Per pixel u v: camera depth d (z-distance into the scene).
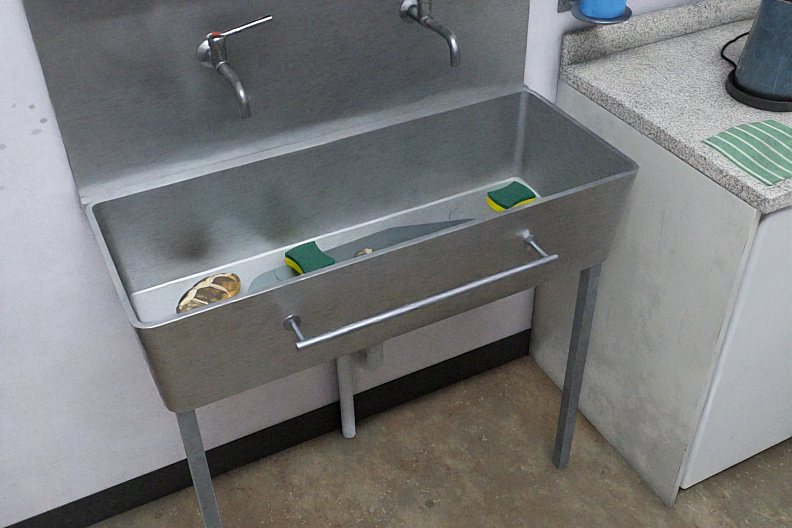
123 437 1.945
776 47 1.672
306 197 1.742
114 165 1.555
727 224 1.597
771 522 2.022
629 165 1.625
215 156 1.640
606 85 1.830
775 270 1.670
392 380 2.267
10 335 1.665
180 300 1.610
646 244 1.833
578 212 1.592
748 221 1.547
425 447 2.216
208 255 1.703
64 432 1.859
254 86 1.596
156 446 2.008
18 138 1.460
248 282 1.691
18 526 1.943
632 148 1.780
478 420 2.285
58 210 1.566
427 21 1.595
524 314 2.372
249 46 1.547
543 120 1.837
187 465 2.085
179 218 1.636
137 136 1.544
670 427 1.952
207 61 1.514
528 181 1.939
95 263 1.663
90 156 1.524
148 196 1.586
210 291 1.611
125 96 1.493
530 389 2.370
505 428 2.262
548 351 2.363
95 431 1.897
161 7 1.436
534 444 2.218
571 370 1.947
